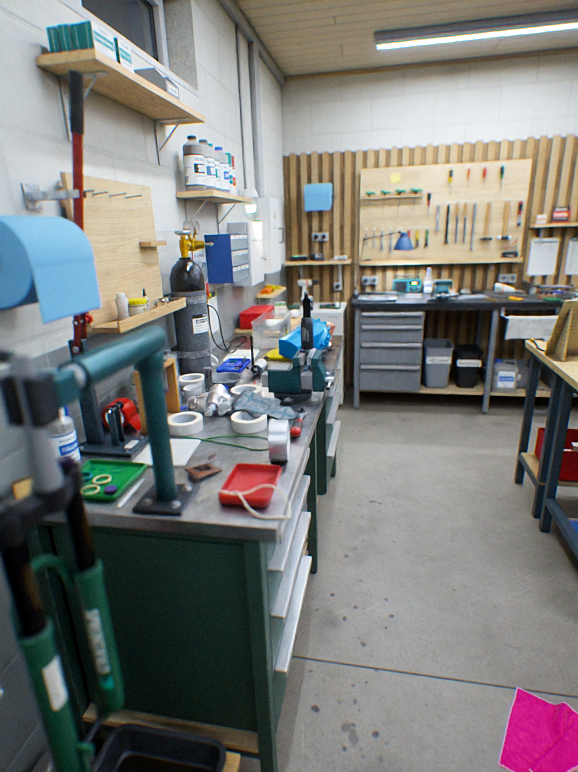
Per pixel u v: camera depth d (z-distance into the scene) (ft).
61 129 4.297
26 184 3.861
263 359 7.000
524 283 12.814
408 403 13.699
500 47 11.385
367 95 12.751
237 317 9.760
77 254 3.494
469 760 4.550
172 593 3.956
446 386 13.155
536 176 12.447
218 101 8.261
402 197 13.047
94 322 4.651
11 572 2.165
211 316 8.222
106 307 4.847
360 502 8.872
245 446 4.507
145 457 4.293
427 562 7.233
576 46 11.505
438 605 6.411
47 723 2.461
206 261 7.906
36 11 3.938
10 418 2.157
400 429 11.976
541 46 11.423
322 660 5.666
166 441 3.444
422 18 9.619
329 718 4.988
